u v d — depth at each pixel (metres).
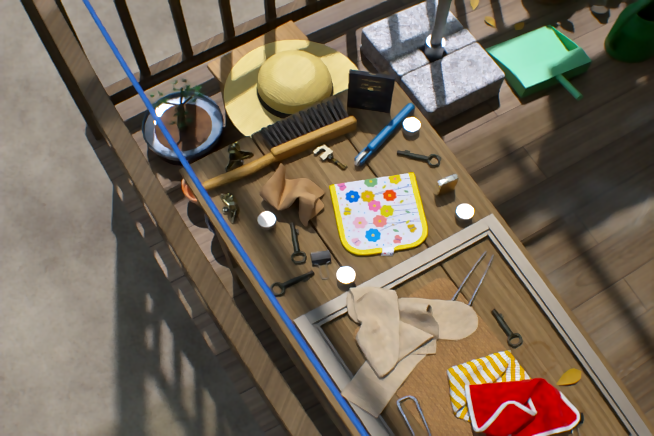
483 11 2.501
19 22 3.010
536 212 2.250
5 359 2.518
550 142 2.331
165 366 2.525
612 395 1.358
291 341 1.404
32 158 2.789
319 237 1.476
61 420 2.449
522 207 2.255
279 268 1.453
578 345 1.392
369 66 2.417
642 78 2.422
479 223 1.476
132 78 0.650
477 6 2.508
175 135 2.250
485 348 1.399
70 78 1.983
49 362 2.519
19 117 2.850
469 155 2.312
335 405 1.363
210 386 2.504
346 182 1.515
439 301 1.425
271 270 1.451
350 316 1.412
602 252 2.207
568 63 2.360
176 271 2.175
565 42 2.448
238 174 1.488
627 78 2.421
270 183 1.458
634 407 1.361
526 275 1.440
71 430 2.438
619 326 2.128
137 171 1.301
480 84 2.263
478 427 1.328
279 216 1.489
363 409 1.349
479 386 1.349
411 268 1.443
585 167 2.303
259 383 1.178
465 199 1.506
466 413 1.352
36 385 2.490
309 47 2.153
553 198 2.266
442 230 1.483
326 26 2.469
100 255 2.658
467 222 1.489
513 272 1.453
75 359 2.526
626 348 2.105
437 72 2.274
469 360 1.391
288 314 1.422
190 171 0.617
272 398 1.170
